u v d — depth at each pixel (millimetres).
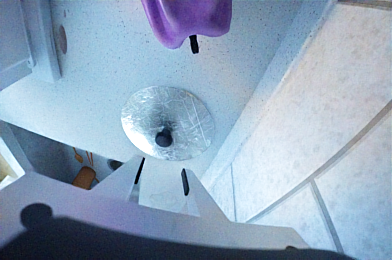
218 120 231
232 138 223
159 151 275
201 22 102
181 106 215
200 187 108
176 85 203
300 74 126
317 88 104
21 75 166
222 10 103
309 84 113
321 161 87
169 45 118
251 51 169
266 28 153
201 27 104
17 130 369
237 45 167
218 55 175
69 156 664
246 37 161
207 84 199
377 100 62
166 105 215
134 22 159
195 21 101
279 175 120
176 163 301
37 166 480
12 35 131
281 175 117
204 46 171
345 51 85
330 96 91
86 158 670
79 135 279
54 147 556
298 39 128
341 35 89
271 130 148
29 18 139
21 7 128
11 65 142
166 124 235
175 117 225
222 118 229
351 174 67
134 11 152
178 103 212
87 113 243
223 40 165
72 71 199
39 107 244
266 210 121
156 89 203
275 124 144
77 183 636
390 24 58
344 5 89
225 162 223
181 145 260
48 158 532
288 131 124
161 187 364
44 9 140
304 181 95
